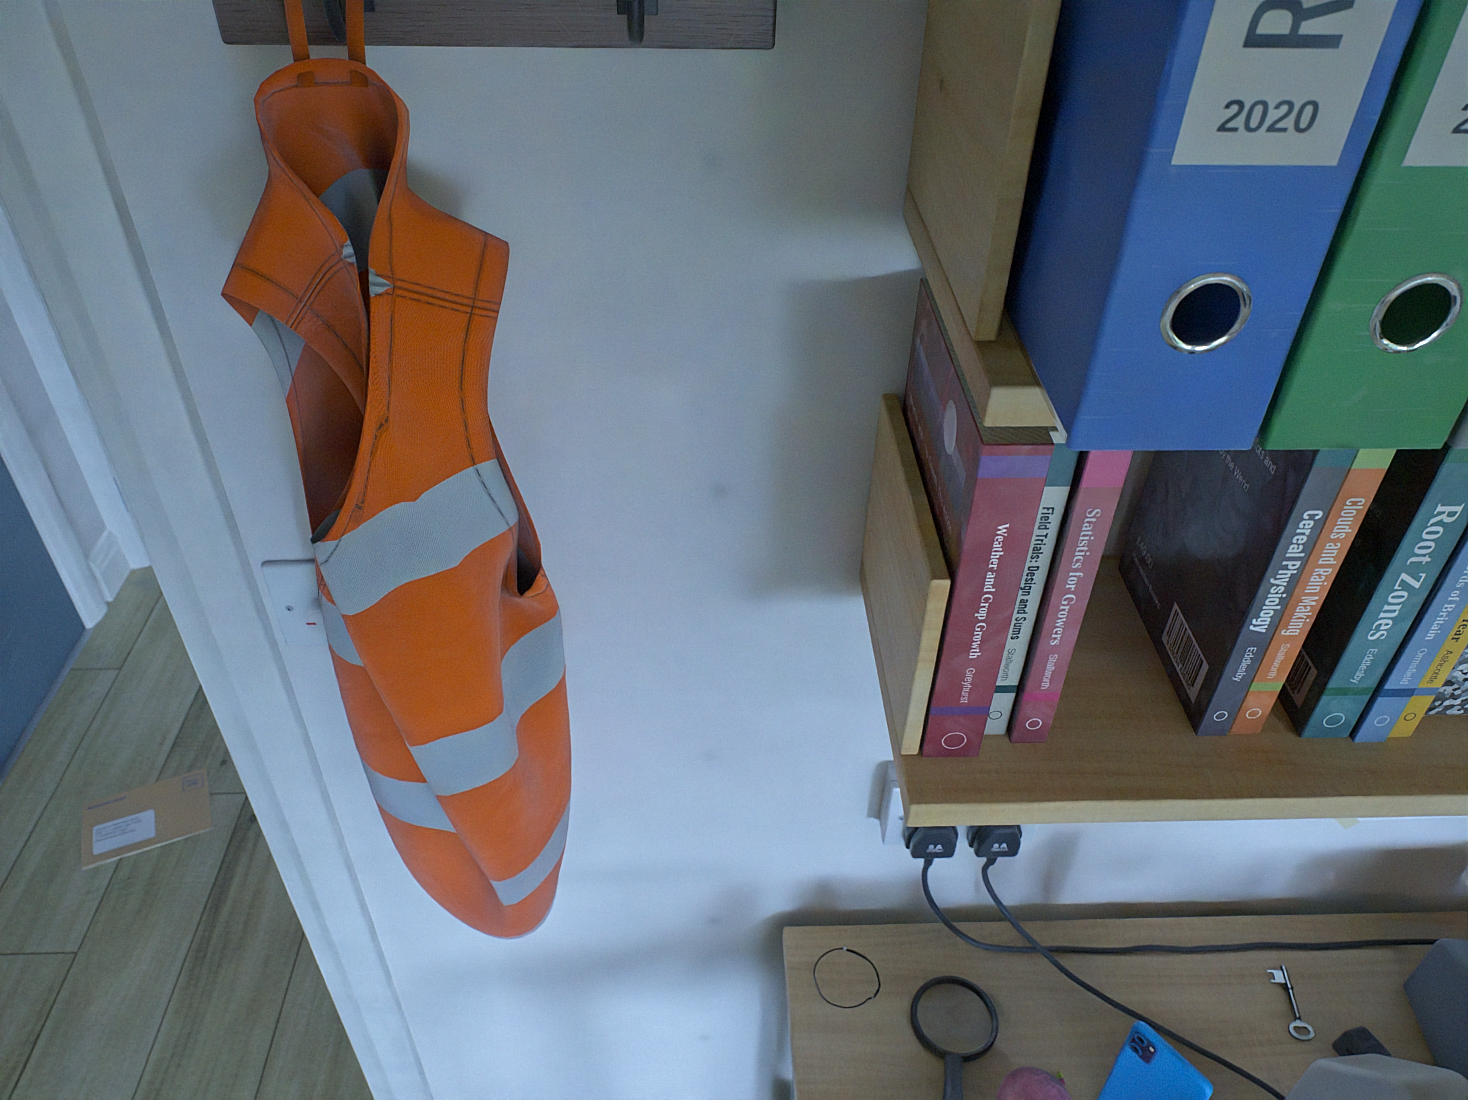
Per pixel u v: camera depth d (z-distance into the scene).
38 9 0.581
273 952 1.931
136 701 2.377
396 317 0.589
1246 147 0.373
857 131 0.653
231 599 0.848
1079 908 1.195
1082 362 0.433
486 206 0.674
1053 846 1.120
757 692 0.959
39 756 2.257
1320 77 0.359
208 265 0.692
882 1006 1.091
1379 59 0.356
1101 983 1.114
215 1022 1.832
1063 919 1.207
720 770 1.024
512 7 0.587
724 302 0.721
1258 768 0.707
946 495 0.633
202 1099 1.736
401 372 0.603
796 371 0.756
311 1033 1.821
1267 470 0.634
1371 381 0.434
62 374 2.372
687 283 0.711
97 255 0.668
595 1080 1.408
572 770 1.016
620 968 1.238
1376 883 1.185
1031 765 0.706
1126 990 1.109
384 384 0.597
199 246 0.684
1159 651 0.782
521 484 0.808
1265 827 1.113
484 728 0.722
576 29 0.595
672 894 1.150
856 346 0.745
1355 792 0.694
